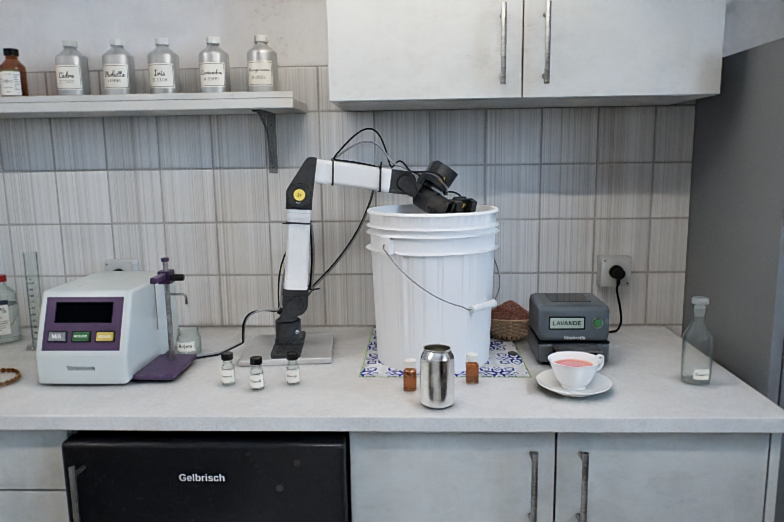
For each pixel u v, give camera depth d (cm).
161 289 153.2
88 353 135.1
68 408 124.6
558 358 133.5
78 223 180.9
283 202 177.3
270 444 120.6
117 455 121.9
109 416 120.7
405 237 135.8
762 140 135.2
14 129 177.2
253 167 176.2
